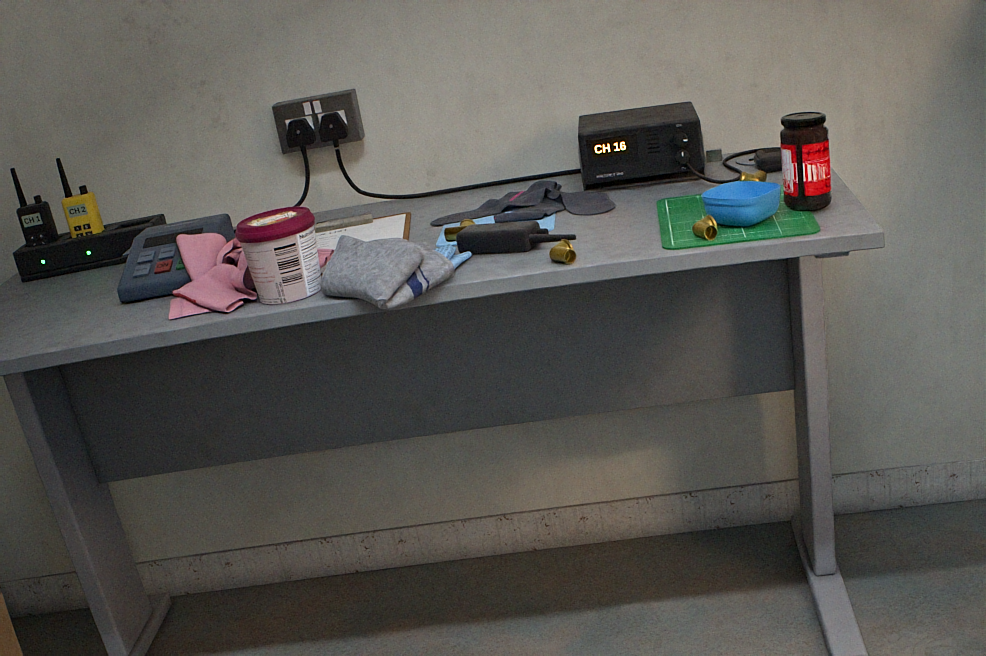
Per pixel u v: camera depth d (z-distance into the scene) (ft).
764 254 5.467
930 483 8.346
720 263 5.490
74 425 7.432
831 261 7.559
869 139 7.147
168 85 6.933
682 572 8.109
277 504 8.456
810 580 7.584
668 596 7.882
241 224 5.616
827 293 7.671
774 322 7.176
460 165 7.232
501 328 7.191
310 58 6.874
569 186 6.898
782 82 6.971
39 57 6.812
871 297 7.683
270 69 6.902
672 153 6.490
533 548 8.612
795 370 7.283
